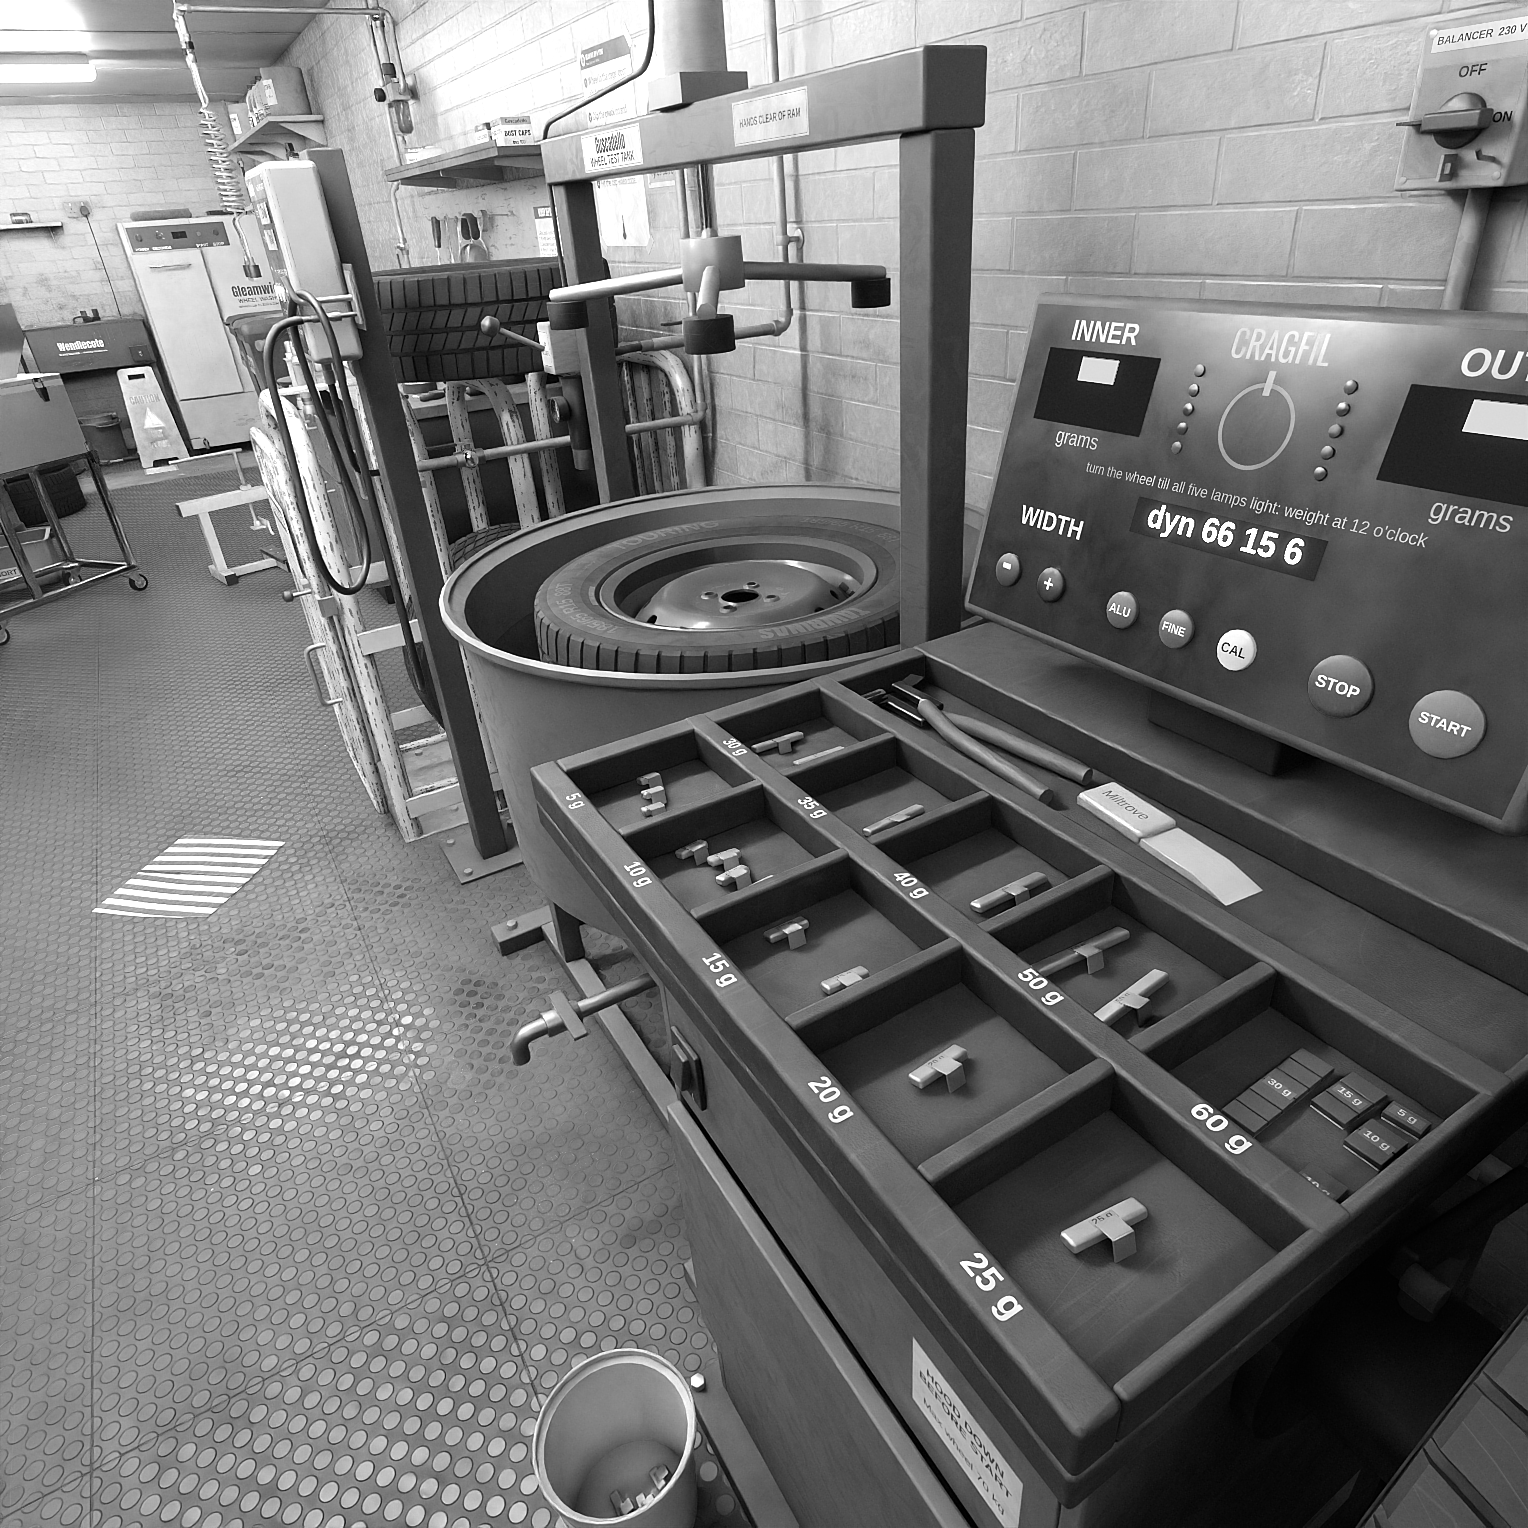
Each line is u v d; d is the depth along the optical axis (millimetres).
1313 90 1044
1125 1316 431
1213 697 702
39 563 4500
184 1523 1175
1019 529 844
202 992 2005
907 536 1059
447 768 2754
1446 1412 330
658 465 2661
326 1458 1227
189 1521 1176
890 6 1514
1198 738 788
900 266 941
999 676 924
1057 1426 373
